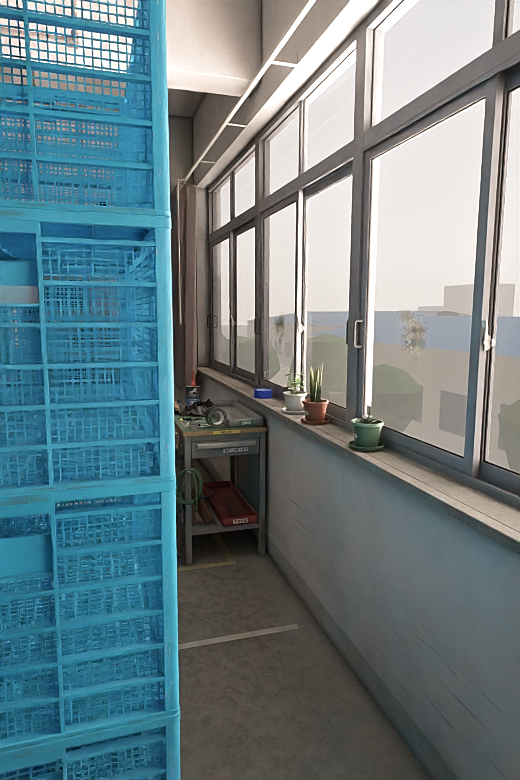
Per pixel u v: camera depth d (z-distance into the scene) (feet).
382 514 6.473
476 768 5.016
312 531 8.623
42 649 3.207
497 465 5.363
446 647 5.371
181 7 9.651
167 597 2.622
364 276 7.521
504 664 4.606
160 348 2.452
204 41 9.836
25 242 3.177
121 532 4.700
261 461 10.644
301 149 9.663
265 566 10.440
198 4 9.725
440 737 5.532
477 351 5.373
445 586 5.345
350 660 7.473
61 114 2.216
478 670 4.928
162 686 2.723
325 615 8.250
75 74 2.236
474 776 5.048
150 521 3.386
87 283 2.328
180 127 16.702
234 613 8.813
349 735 6.299
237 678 7.259
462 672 5.148
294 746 6.137
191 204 15.604
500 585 4.611
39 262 2.262
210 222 16.925
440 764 5.553
